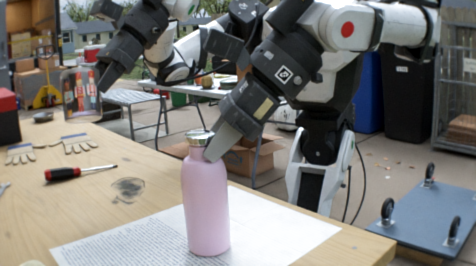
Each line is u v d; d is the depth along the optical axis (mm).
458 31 3682
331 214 2467
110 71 710
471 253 1733
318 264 537
